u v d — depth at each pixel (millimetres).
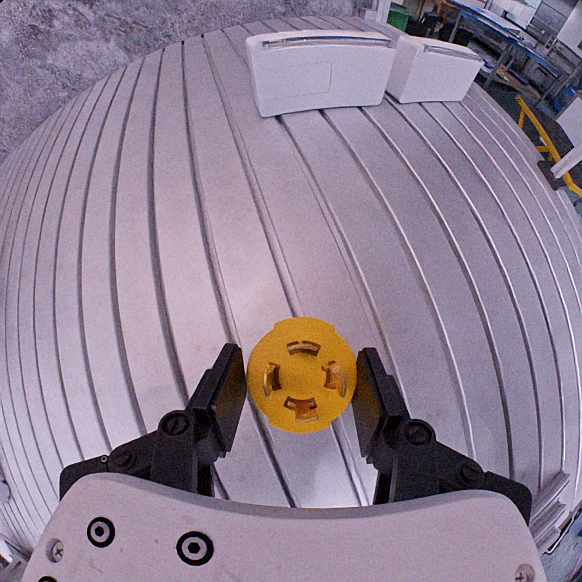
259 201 217
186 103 267
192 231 199
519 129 245
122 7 172
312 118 230
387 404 65
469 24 1048
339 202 202
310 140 221
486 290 181
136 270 193
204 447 62
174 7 237
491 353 176
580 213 1162
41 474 140
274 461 167
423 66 176
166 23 273
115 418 163
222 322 182
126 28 233
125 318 183
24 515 111
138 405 176
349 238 194
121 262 196
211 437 66
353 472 162
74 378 171
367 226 196
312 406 97
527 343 169
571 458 124
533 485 126
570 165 166
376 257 189
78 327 183
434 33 2068
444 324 175
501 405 156
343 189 205
